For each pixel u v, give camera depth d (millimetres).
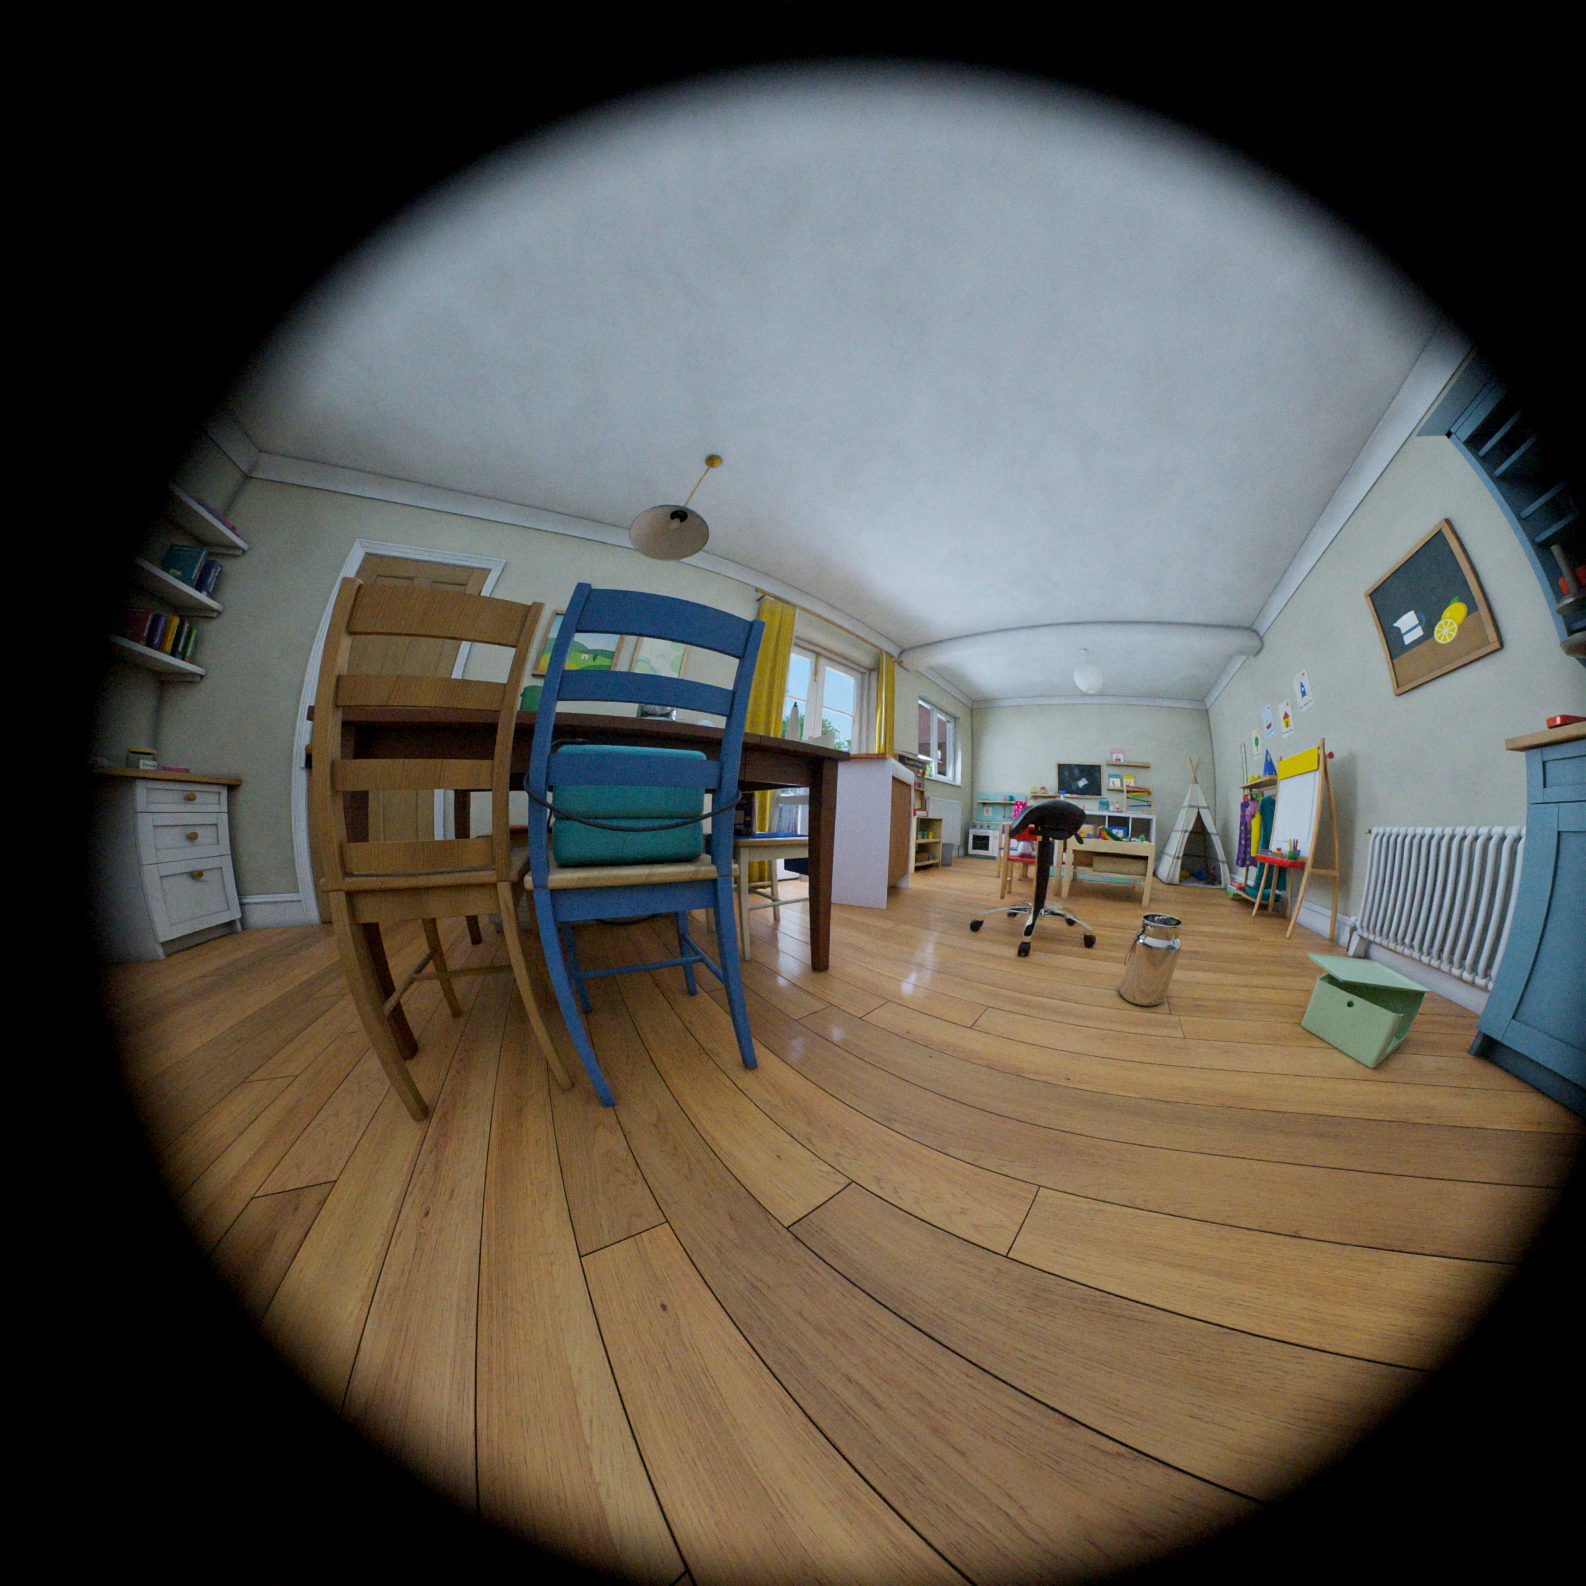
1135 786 3421
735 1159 303
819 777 1058
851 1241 177
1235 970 620
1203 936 1031
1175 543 719
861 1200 253
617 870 419
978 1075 559
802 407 471
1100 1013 702
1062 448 504
